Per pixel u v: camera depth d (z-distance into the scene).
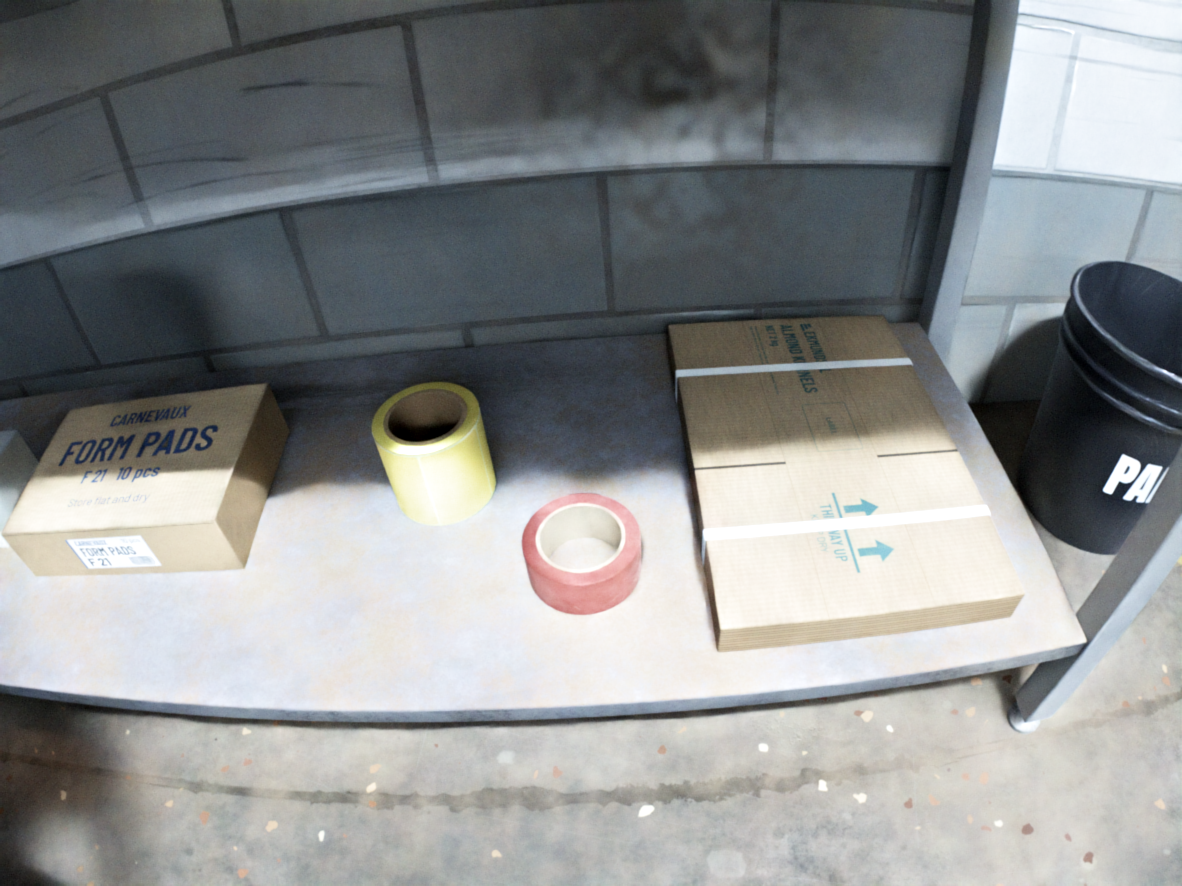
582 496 0.703
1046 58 0.725
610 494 0.768
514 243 0.914
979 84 0.696
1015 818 0.651
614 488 0.774
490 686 0.613
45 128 0.734
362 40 0.720
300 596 0.691
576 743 0.772
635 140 0.822
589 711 0.604
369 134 0.800
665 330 1.016
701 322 1.008
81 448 0.758
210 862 0.665
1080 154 0.813
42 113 0.720
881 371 0.828
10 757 0.738
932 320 0.925
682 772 0.740
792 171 0.852
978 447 0.783
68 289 0.905
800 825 0.684
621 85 0.774
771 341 0.881
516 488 0.783
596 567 0.641
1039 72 0.740
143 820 0.695
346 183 0.842
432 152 0.823
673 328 0.911
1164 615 0.801
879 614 0.594
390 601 0.683
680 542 0.716
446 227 0.893
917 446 0.735
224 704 0.603
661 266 0.944
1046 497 0.912
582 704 0.597
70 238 0.850
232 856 0.673
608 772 0.745
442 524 0.749
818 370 0.835
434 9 0.703
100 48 0.677
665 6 0.710
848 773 0.720
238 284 0.929
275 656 0.641
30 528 0.665
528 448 0.827
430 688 0.613
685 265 0.944
